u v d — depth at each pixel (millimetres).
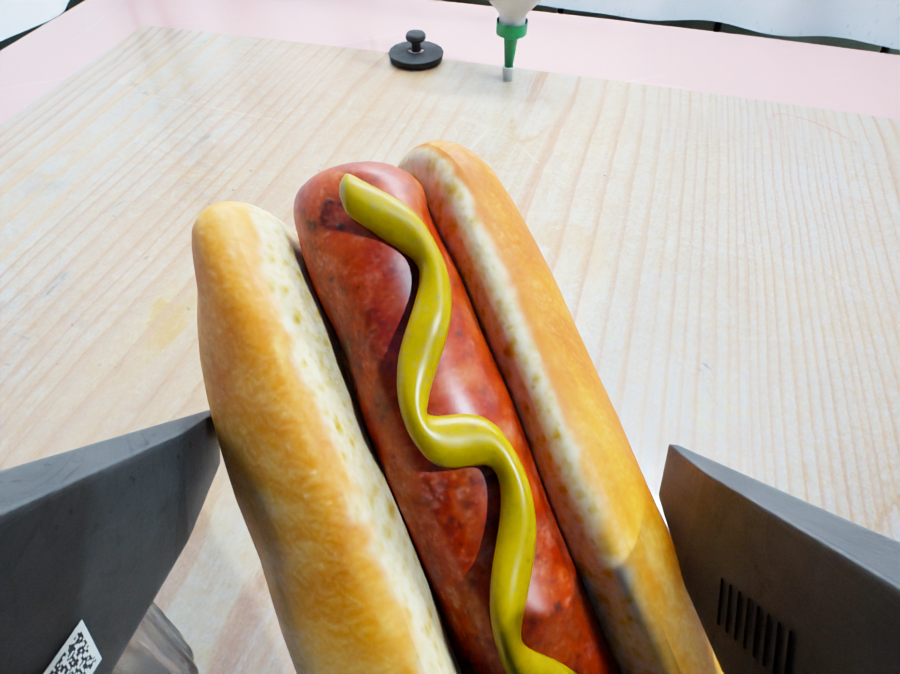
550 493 97
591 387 100
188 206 484
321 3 763
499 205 102
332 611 87
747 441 341
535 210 479
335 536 86
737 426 348
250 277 92
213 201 488
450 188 101
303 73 632
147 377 371
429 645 86
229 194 494
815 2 677
